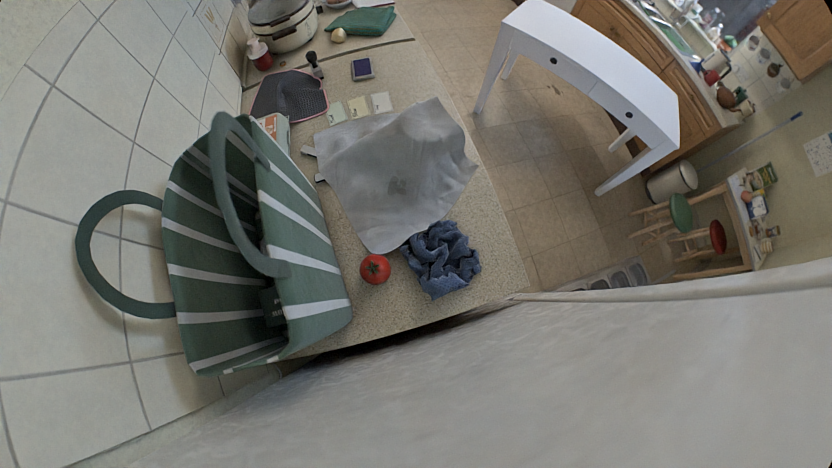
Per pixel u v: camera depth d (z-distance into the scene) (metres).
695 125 0.937
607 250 1.460
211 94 0.461
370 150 0.523
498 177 1.560
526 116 1.681
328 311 0.343
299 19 0.571
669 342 0.115
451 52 1.828
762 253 0.690
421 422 0.165
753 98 0.614
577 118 1.701
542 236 1.477
